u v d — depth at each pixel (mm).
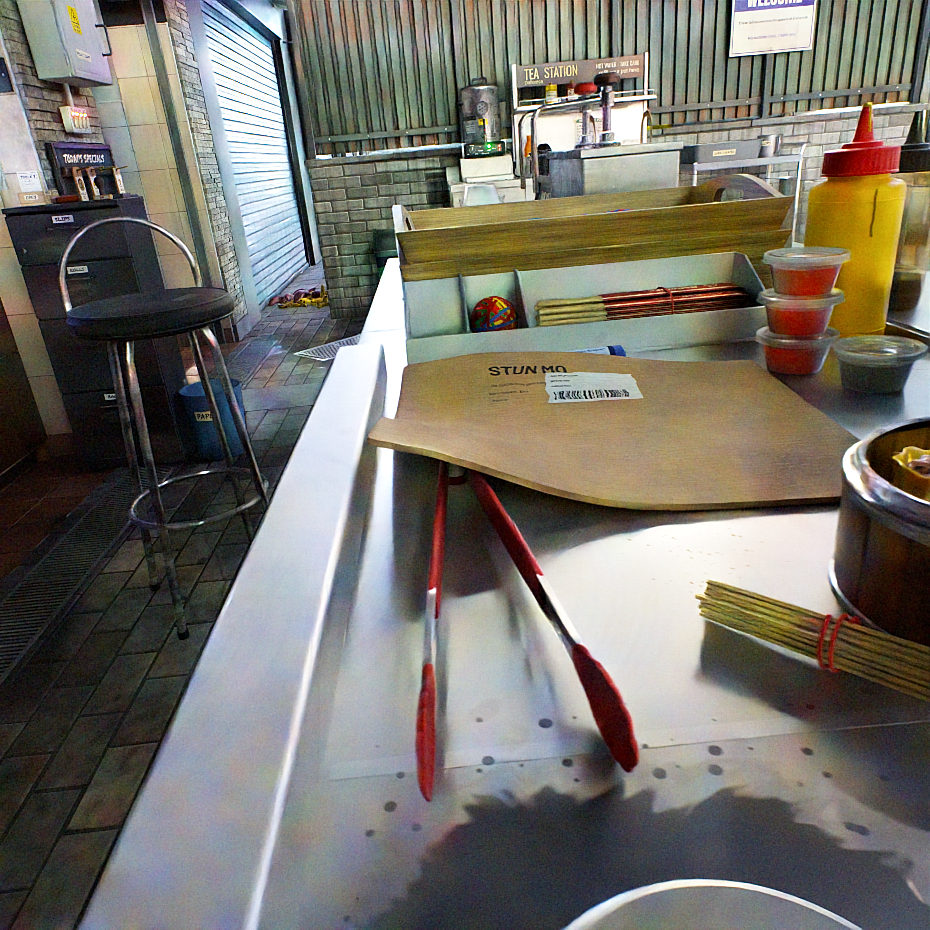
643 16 4831
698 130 5000
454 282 795
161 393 2749
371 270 5273
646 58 4757
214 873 181
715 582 309
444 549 390
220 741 222
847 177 626
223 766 213
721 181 987
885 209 617
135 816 199
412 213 1088
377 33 4788
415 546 395
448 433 442
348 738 267
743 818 222
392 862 218
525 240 815
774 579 339
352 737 267
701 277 807
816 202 643
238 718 231
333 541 335
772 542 369
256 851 185
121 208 2512
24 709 1600
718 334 719
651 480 437
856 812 222
